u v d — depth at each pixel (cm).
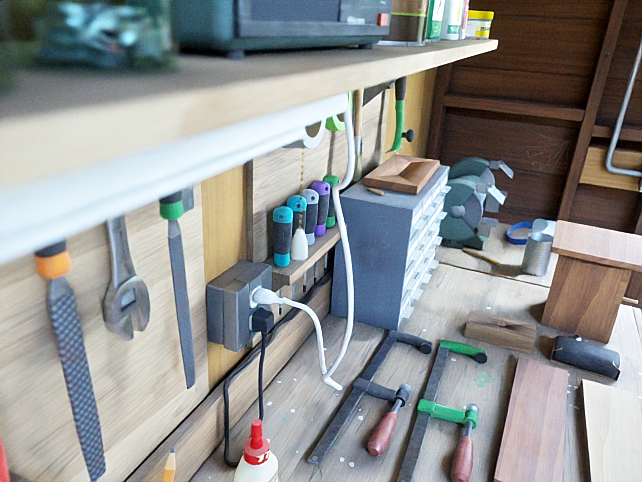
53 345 49.3
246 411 89.4
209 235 72.1
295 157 90.1
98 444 50.1
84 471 57.1
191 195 63.6
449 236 158.6
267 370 93.3
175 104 20.1
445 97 191.6
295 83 29.1
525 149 195.0
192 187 63.5
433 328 115.9
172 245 56.0
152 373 64.7
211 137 29.1
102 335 55.1
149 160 24.8
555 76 182.8
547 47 180.8
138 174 24.3
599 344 113.9
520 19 181.1
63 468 54.0
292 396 92.8
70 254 48.8
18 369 46.3
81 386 46.9
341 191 116.1
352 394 92.4
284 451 81.1
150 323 62.2
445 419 88.3
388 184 112.1
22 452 48.7
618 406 92.7
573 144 188.0
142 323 54.1
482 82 192.9
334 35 45.1
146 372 63.5
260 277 77.3
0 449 40.8
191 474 75.4
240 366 84.6
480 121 198.0
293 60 37.7
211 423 77.8
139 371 62.2
